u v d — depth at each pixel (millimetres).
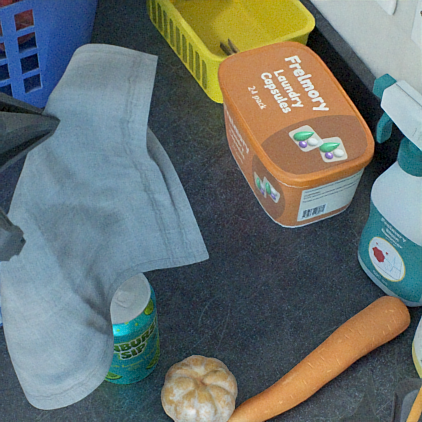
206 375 814
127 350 810
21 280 566
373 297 928
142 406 855
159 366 880
